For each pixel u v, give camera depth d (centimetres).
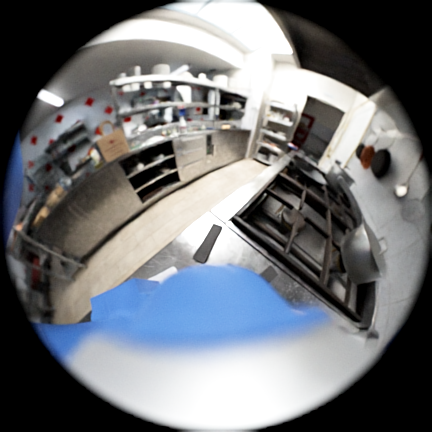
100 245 90.9
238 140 192.3
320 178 42.9
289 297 15.0
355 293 11.5
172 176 156.0
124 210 100.1
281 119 145.4
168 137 91.3
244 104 156.7
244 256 20.8
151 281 12.5
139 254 96.5
